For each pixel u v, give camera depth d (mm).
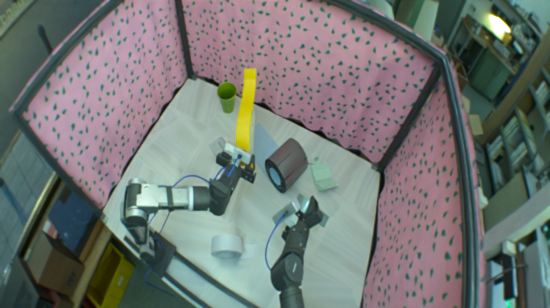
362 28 782
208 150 1149
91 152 805
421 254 554
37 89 459
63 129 642
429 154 696
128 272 1483
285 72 1083
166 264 846
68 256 857
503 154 2123
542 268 308
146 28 923
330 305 848
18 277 632
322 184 1059
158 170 1071
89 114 759
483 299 275
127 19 797
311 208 609
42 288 717
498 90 2880
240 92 1315
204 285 851
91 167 833
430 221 571
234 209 1016
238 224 986
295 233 578
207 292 839
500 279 543
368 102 974
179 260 885
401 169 909
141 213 524
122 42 817
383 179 2135
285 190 998
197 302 798
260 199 1049
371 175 1154
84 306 1237
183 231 946
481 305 274
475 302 274
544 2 1721
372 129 1087
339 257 945
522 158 1645
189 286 841
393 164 1071
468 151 438
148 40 967
